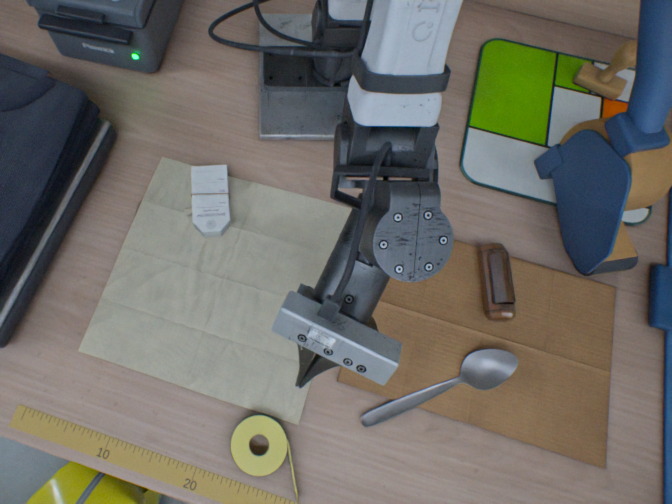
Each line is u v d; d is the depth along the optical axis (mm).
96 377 507
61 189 530
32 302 533
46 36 658
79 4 538
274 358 516
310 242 561
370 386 505
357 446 489
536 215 580
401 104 334
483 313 533
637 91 451
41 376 507
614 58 589
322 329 312
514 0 670
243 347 519
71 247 556
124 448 484
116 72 640
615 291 544
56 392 501
